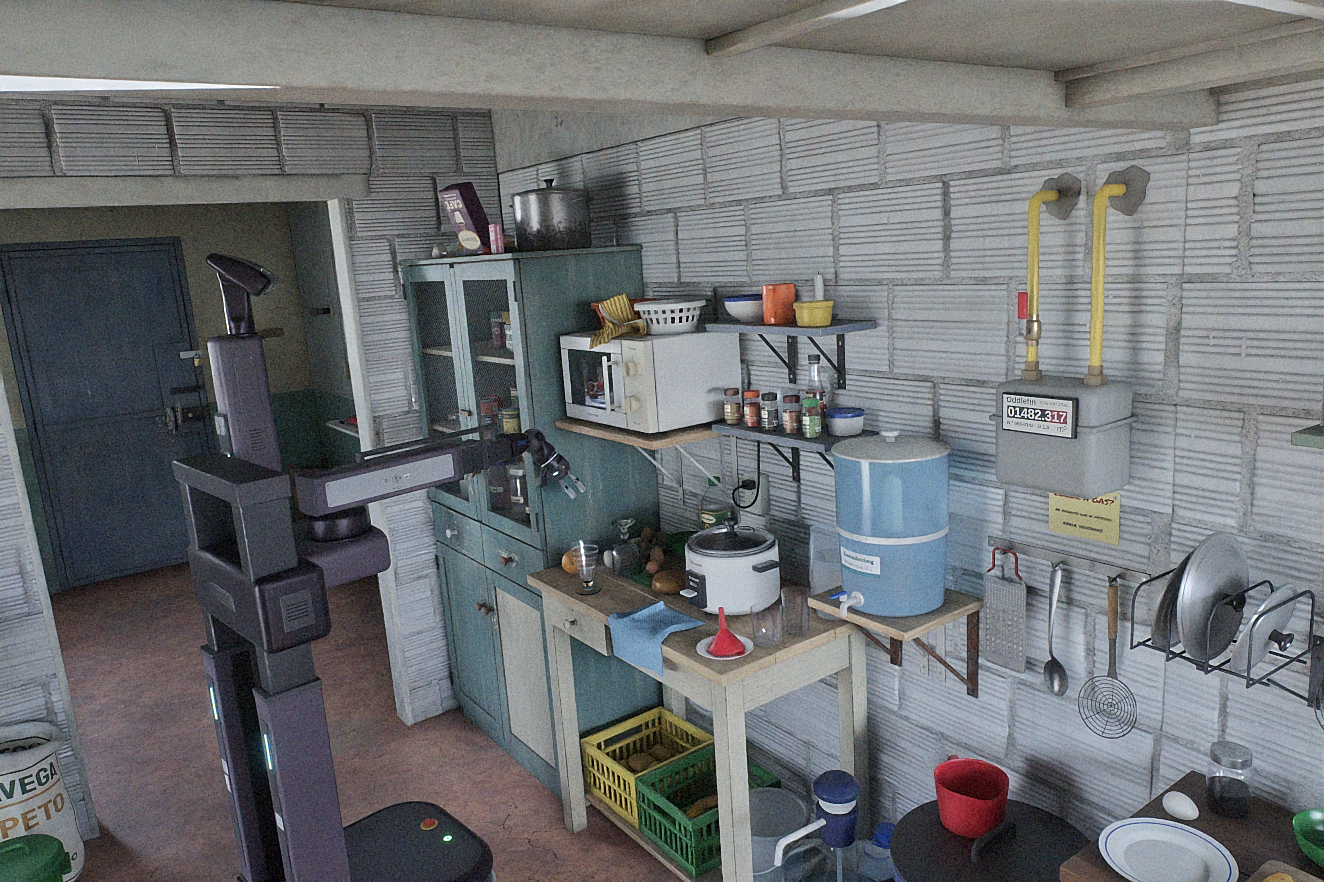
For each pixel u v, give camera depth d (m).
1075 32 0.999
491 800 3.180
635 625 2.380
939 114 1.151
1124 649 1.854
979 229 1.959
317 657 4.453
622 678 3.129
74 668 4.519
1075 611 1.930
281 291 6.182
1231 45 1.084
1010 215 1.893
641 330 2.579
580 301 2.849
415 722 3.752
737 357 2.606
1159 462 1.732
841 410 2.294
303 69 0.713
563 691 2.870
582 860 2.835
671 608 2.492
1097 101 1.254
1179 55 1.129
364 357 3.440
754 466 2.689
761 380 2.602
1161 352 1.696
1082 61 1.191
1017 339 1.930
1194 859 1.520
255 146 3.140
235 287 2.200
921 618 2.022
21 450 5.457
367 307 3.431
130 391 5.746
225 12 0.678
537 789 3.228
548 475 2.702
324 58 0.721
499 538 3.129
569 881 2.745
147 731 3.833
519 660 3.188
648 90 0.896
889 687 2.406
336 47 0.725
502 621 3.250
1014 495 2.002
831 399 2.396
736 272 2.607
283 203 6.121
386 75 0.750
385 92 0.758
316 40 0.716
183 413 5.904
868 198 2.181
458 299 3.062
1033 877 1.784
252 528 1.935
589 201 2.883
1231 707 1.700
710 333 2.539
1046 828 1.927
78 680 4.376
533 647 3.075
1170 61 1.165
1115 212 1.719
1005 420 1.787
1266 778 1.670
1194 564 1.502
